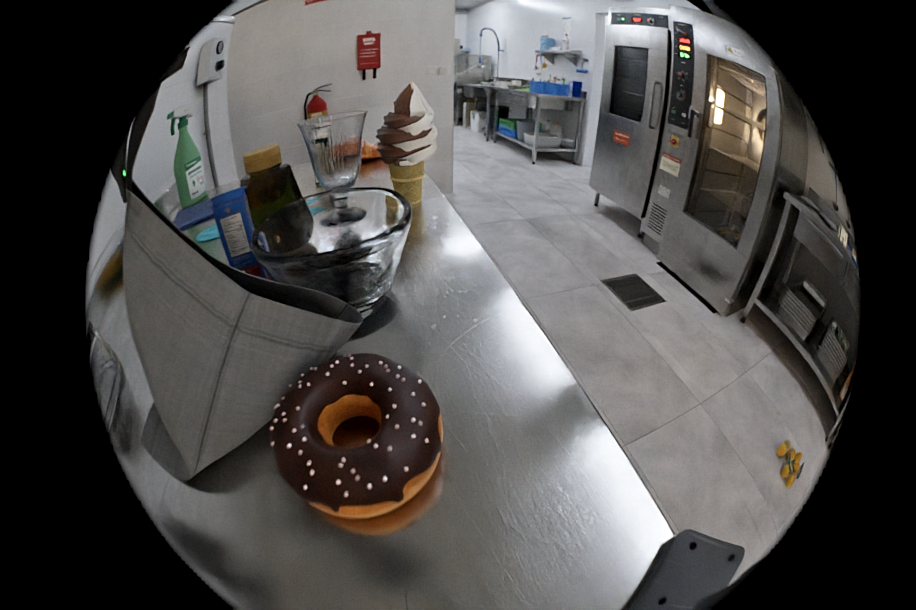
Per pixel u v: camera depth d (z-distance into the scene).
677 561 0.117
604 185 2.522
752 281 1.554
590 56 3.081
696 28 1.051
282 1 1.307
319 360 0.214
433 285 0.326
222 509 0.138
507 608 0.117
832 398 0.833
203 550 0.105
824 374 0.967
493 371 0.244
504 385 0.234
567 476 0.179
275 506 0.151
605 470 0.181
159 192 0.552
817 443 0.830
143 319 0.129
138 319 0.127
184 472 0.143
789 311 1.286
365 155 0.683
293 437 0.150
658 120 1.780
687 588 0.098
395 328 0.278
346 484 0.135
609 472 0.179
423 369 0.244
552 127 3.986
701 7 1.127
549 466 0.185
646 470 0.992
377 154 0.700
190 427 0.141
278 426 0.156
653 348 1.467
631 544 0.140
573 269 1.983
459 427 0.207
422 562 0.138
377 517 0.157
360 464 0.142
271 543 0.131
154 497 0.115
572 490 0.172
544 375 0.242
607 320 1.623
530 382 0.237
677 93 1.514
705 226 1.638
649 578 0.118
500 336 0.273
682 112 1.570
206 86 0.674
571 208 2.750
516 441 0.199
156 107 0.391
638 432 1.120
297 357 0.197
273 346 0.186
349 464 0.141
